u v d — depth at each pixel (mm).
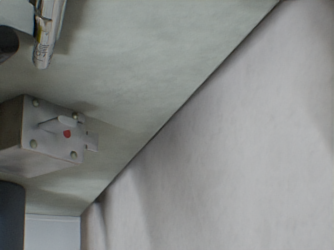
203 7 230
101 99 319
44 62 248
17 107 308
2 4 223
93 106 329
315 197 225
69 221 637
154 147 446
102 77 292
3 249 466
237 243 290
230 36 253
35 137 308
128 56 270
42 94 310
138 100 322
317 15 233
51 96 313
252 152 283
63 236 631
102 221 611
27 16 232
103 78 293
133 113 341
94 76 290
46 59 246
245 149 291
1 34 235
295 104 246
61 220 633
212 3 227
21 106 307
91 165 445
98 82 297
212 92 340
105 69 283
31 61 272
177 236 379
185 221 366
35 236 622
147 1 225
